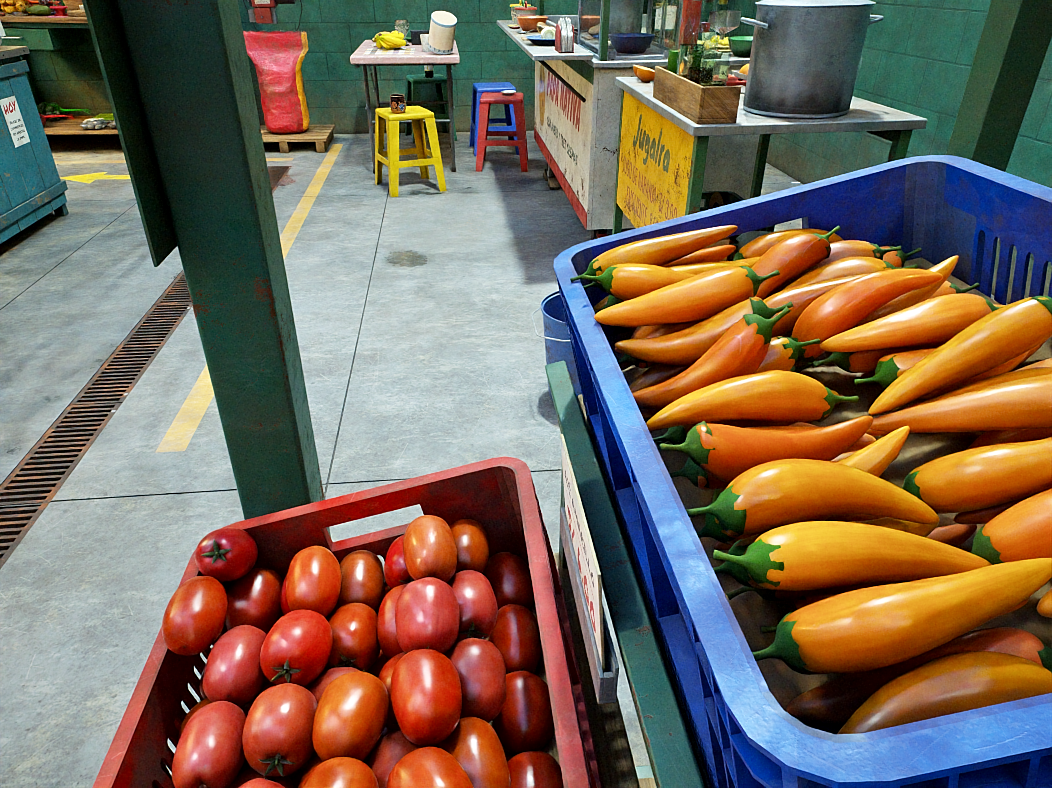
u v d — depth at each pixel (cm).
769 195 66.8
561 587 80.4
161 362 257.4
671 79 202.9
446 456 207.9
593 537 52.9
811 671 30.0
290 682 62.1
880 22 377.6
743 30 545.2
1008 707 24.1
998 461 35.3
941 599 28.3
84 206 421.4
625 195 264.2
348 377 248.0
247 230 70.2
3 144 350.1
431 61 446.2
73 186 458.5
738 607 40.4
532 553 65.1
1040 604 32.7
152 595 162.5
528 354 262.6
